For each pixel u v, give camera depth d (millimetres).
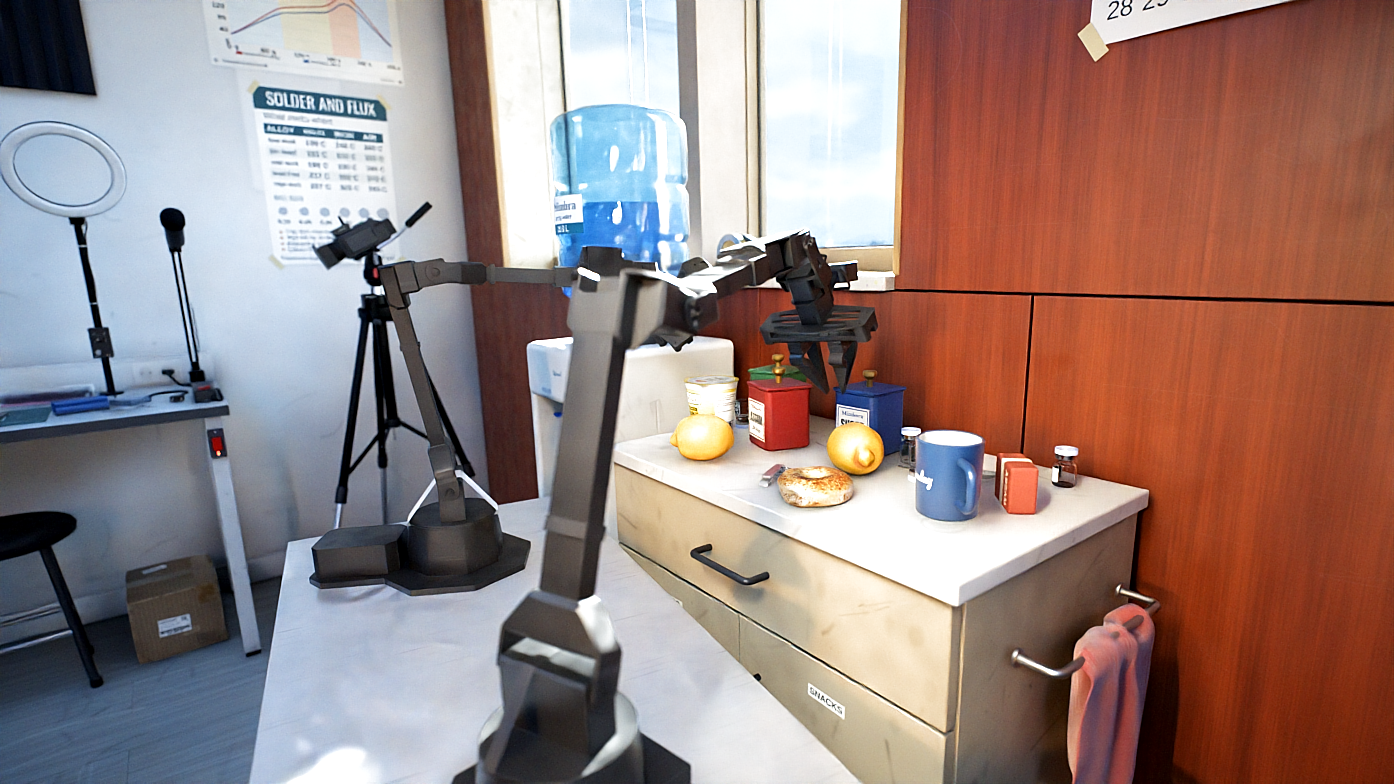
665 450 1151
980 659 731
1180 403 893
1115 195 918
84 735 1751
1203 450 880
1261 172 795
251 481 2539
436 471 983
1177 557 922
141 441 2332
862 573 773
